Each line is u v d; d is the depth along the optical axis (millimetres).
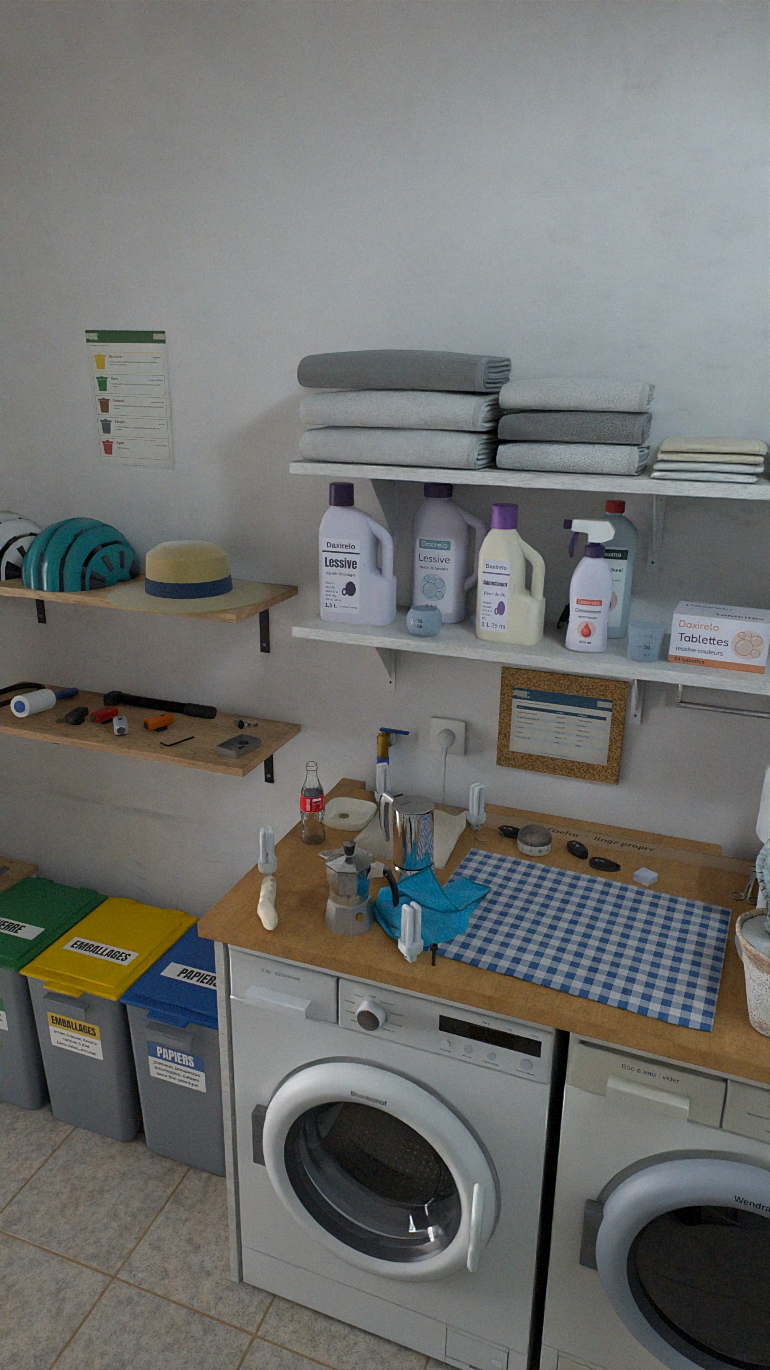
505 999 1392
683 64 1491
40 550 1938
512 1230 1578
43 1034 2197
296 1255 1798
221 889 2389
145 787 2375
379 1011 1518
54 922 2318
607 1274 1473
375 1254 1665
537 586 1658
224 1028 1689
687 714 1808
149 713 2195
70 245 1979
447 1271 1599
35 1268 1926
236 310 1888
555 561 1809
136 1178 2135
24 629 2358
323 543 1762
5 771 2540
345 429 1652
